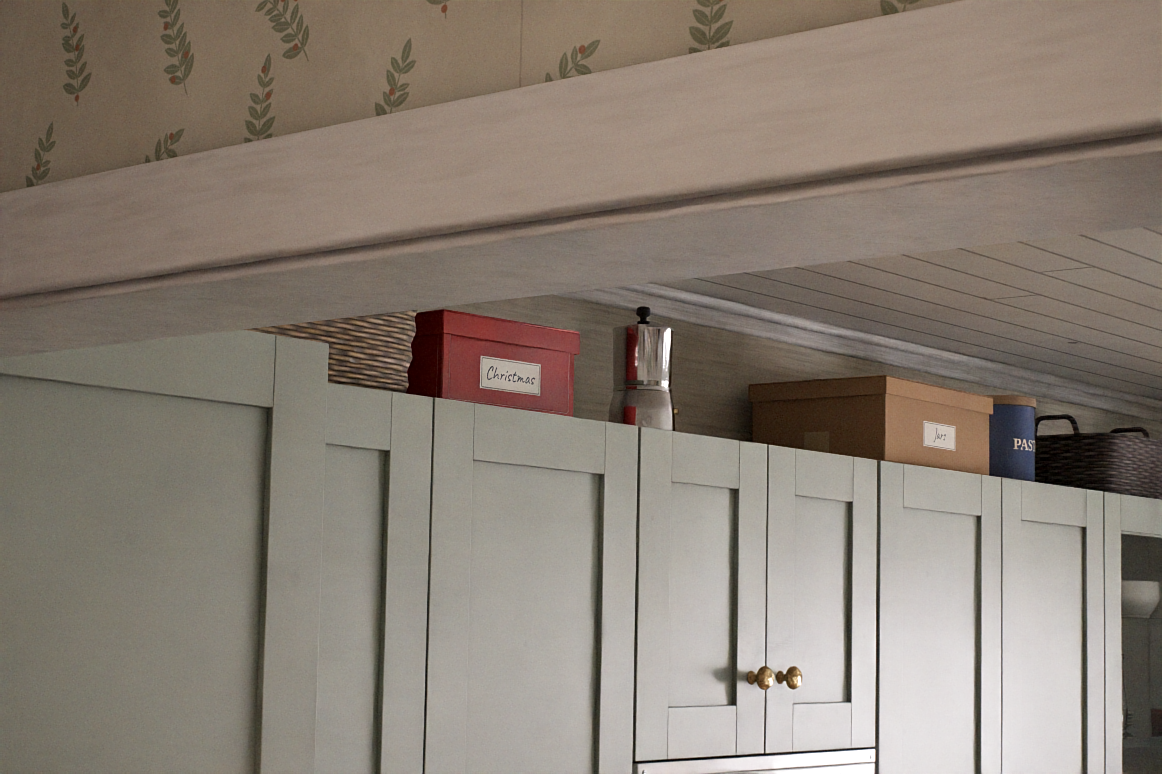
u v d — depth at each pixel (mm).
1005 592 3557
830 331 3734
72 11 1093
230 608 1925
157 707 1852
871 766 3191
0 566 1734
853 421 3389
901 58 744
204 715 1893
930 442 3463
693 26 822
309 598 1991
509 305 3123
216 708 1904
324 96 957
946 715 3395
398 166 904
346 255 937
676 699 2837
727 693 2929
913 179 749
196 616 1893
